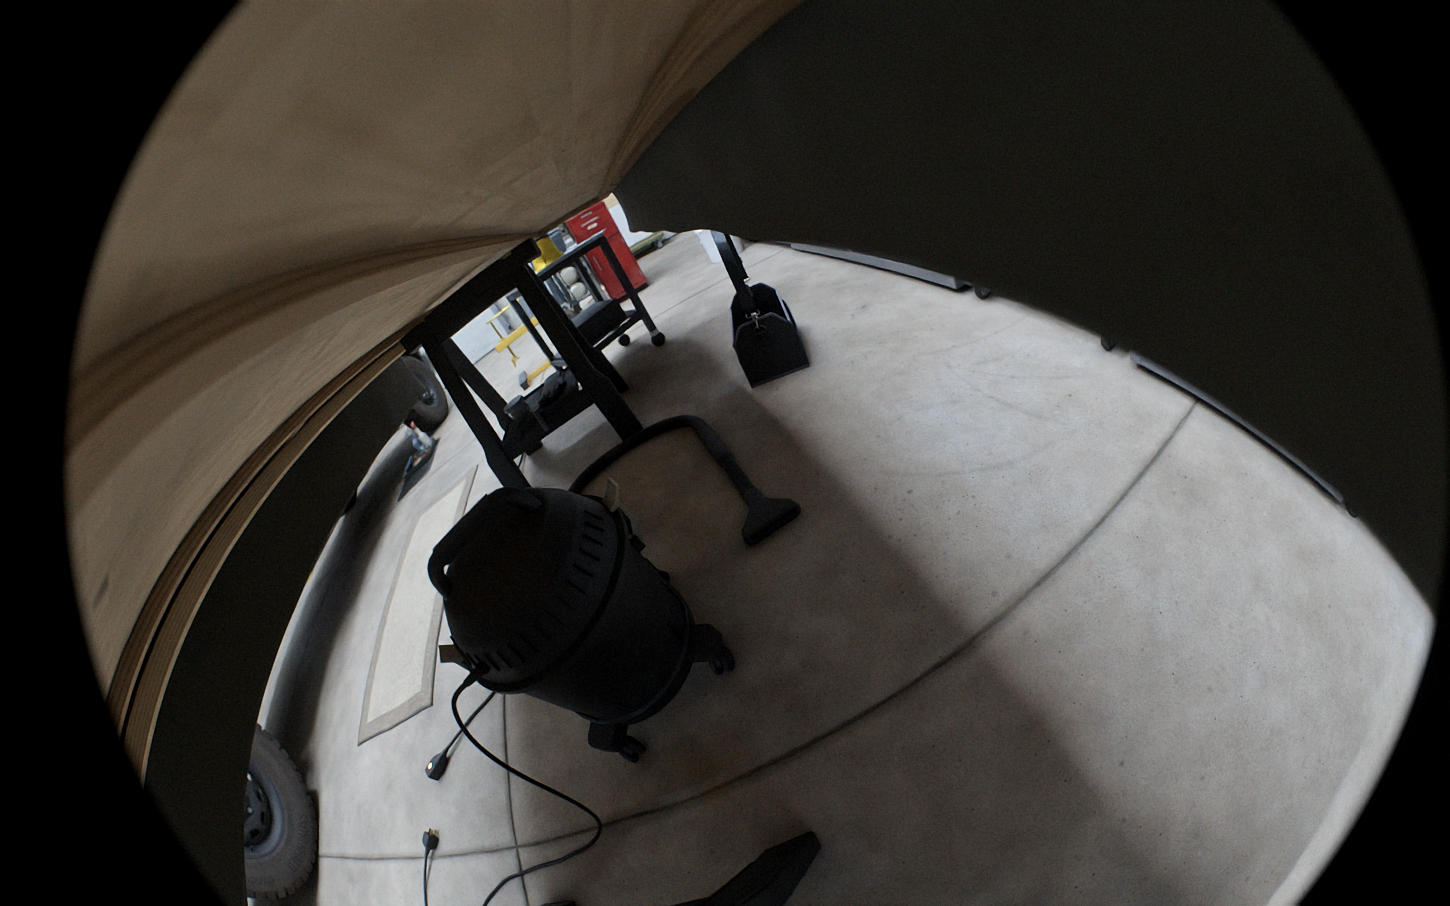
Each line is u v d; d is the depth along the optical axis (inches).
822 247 78.14
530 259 44.56
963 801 15.95
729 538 36.58
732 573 33.70
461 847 20.25
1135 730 13.72
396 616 49.40
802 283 74.33
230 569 14.23
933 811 16.21
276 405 12.41
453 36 2.73
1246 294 2.72
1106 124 3.44
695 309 86.53
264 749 20.44
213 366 2.96
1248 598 13.53
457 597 17.39
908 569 27.92
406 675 38.52
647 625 22.40
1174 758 11.16
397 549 67.88
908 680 22.45
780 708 24.19
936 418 37.10
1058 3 2.41
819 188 11.94
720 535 37.24
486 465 74.36
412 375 56.75
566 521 20.11
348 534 100.19
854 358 49.35
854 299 61.37
